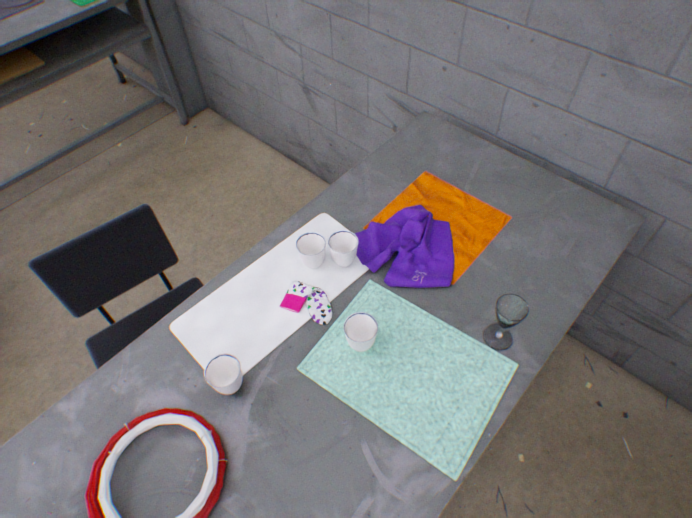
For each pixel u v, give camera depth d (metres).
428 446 1.025
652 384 1.946
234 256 2.428
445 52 1.639
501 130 1.680
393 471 1.001
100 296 1.573
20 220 2.621
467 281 1.282
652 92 1.272
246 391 1.115
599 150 1.476
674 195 1.402
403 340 1.178
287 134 2.700
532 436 1.854
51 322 2.225
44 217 2.630
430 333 1.187
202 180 2.771
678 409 1.901
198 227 2.553
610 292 1.797
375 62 1.892
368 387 1.108
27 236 2.550
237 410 1.089
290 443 1.041
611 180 1.511
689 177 1.342
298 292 1.252
